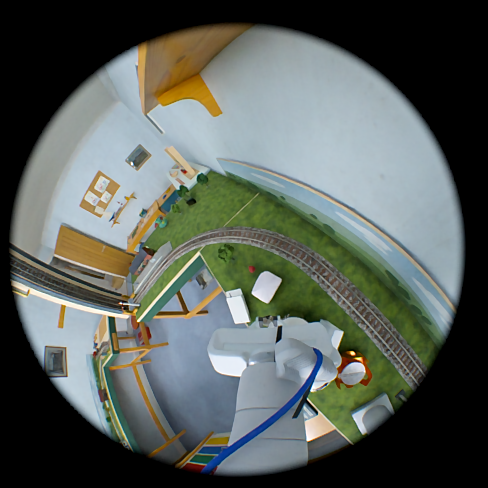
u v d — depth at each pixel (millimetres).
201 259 676
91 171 1167
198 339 1305
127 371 1194
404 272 158
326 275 346
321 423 168
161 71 75
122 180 1645
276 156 331
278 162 349
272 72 104
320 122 146
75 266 3034
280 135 247
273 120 217
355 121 97
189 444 584
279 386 78
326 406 172
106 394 554
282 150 290
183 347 1339
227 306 1327
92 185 1302
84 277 2782
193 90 200
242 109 239
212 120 365
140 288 754
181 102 342
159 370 1328
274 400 65
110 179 1476
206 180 765
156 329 1649
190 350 1285
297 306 355
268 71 105
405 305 182
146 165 1763
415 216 102
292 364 82
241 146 414
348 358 192
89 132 764
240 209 612
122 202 1881
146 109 195
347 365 186
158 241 866
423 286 111
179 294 1257
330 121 130
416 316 144
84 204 1356
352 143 132
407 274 151
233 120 303
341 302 296
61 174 770
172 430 754
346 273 320
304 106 138
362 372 155
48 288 231
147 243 954
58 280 300
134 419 598
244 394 80
